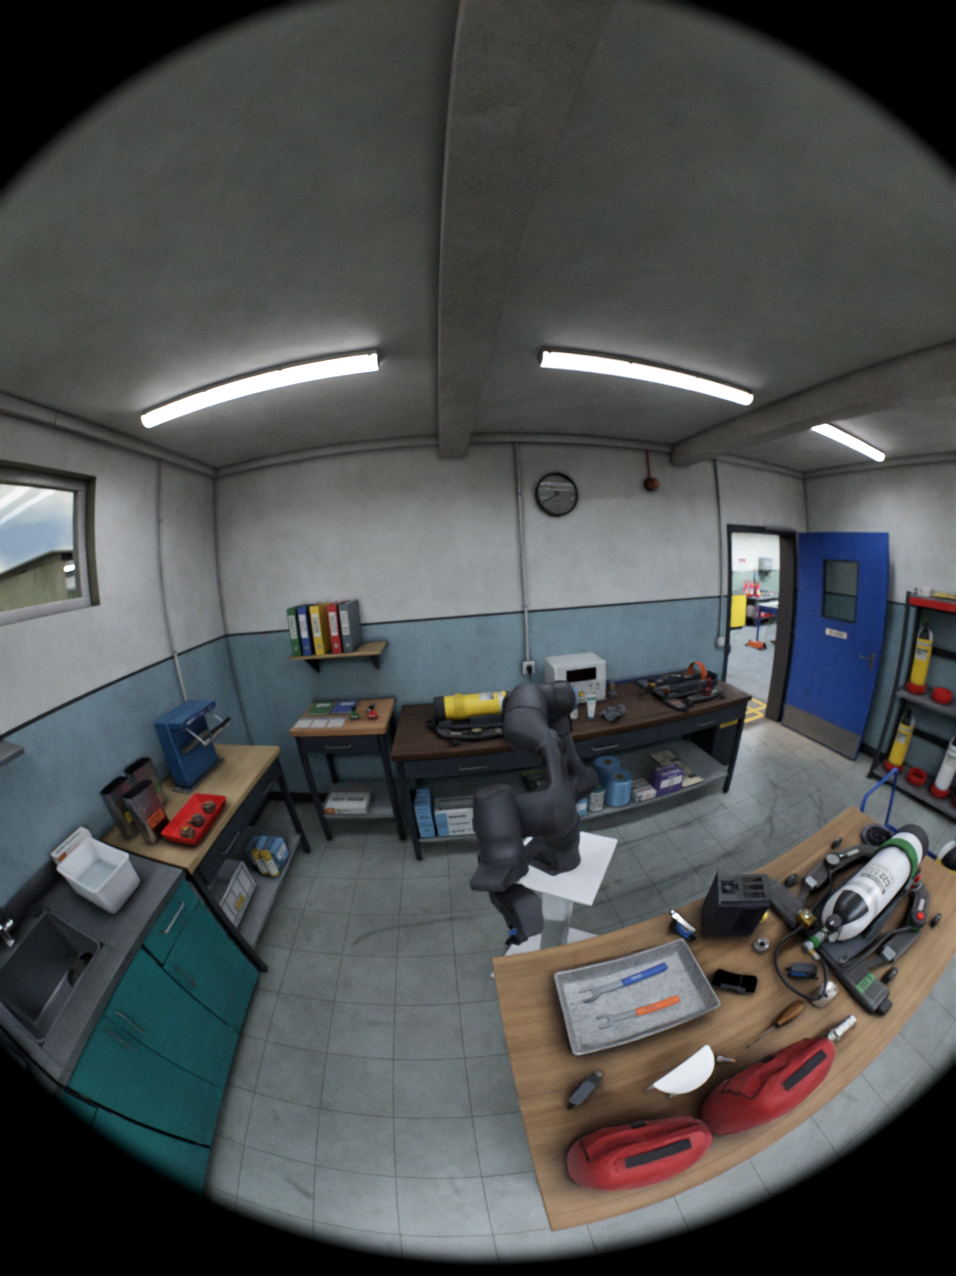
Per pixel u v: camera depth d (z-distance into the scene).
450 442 2.037
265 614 2.365
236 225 0.370
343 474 2.294
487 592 2.548
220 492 2.174
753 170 0.208
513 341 1.180
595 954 0.669
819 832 0.830
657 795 2.220
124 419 0.990
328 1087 0.482
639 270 0.697
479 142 0.240
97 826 0.808
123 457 1.175
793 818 1.778
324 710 2.295
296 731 2.002
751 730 3.148
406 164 0.338
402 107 0.180
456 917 1.570
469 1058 0.724
